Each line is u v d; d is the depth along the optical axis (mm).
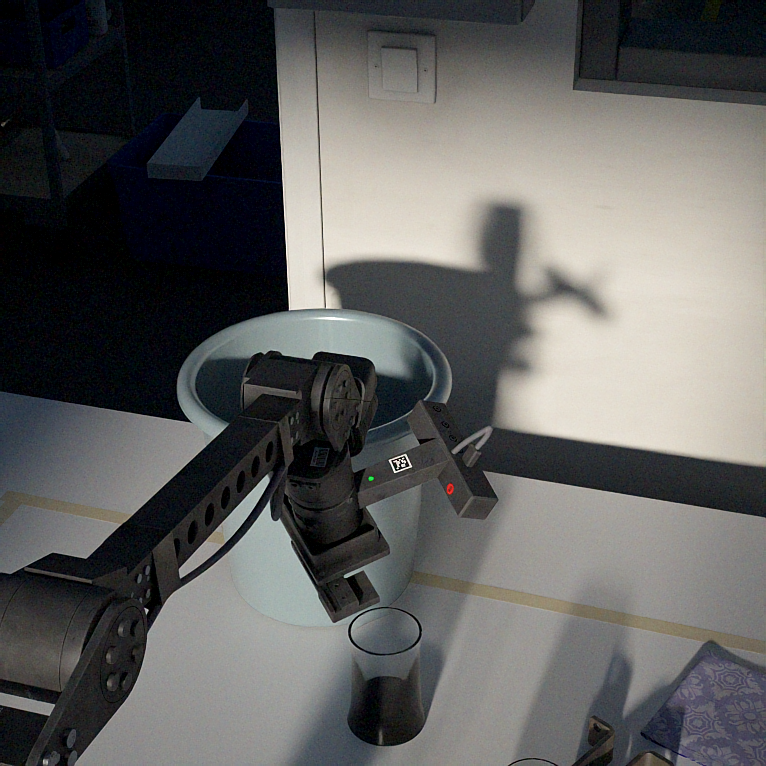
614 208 1853
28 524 1808
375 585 1615
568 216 1875
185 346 3611
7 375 3503
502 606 1665
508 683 1559
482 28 1784
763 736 1484
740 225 1820
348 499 1263
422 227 1939
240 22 5781
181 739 1495
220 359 1646
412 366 1652
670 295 1892
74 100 5067
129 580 884
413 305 2001
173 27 5736
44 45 3737
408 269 1975
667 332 1919
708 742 1477
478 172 1878
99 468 1909
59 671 805
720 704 1523
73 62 3813
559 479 2077
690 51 1772
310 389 1159
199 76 5260
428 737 1493
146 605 929
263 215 3820
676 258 1864
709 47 1780
